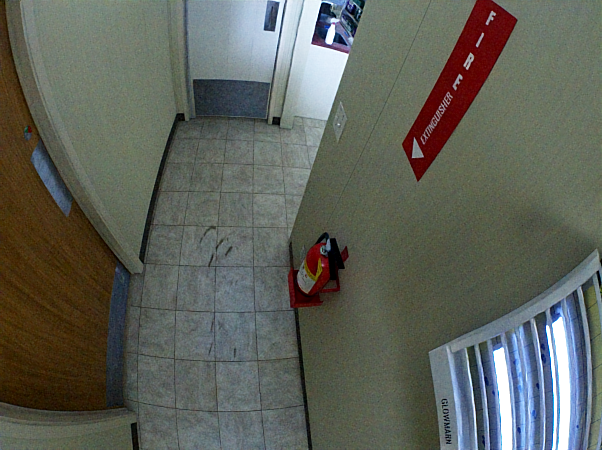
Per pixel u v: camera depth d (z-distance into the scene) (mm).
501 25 212
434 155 442
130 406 1071
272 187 2245
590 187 106
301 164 2480
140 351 1289
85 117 720
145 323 1395
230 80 2213
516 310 212
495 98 269
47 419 280
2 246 264
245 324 1610
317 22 2559
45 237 552
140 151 1470
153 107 1615
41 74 334
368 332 703
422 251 485
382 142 651
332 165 1051
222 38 1837
